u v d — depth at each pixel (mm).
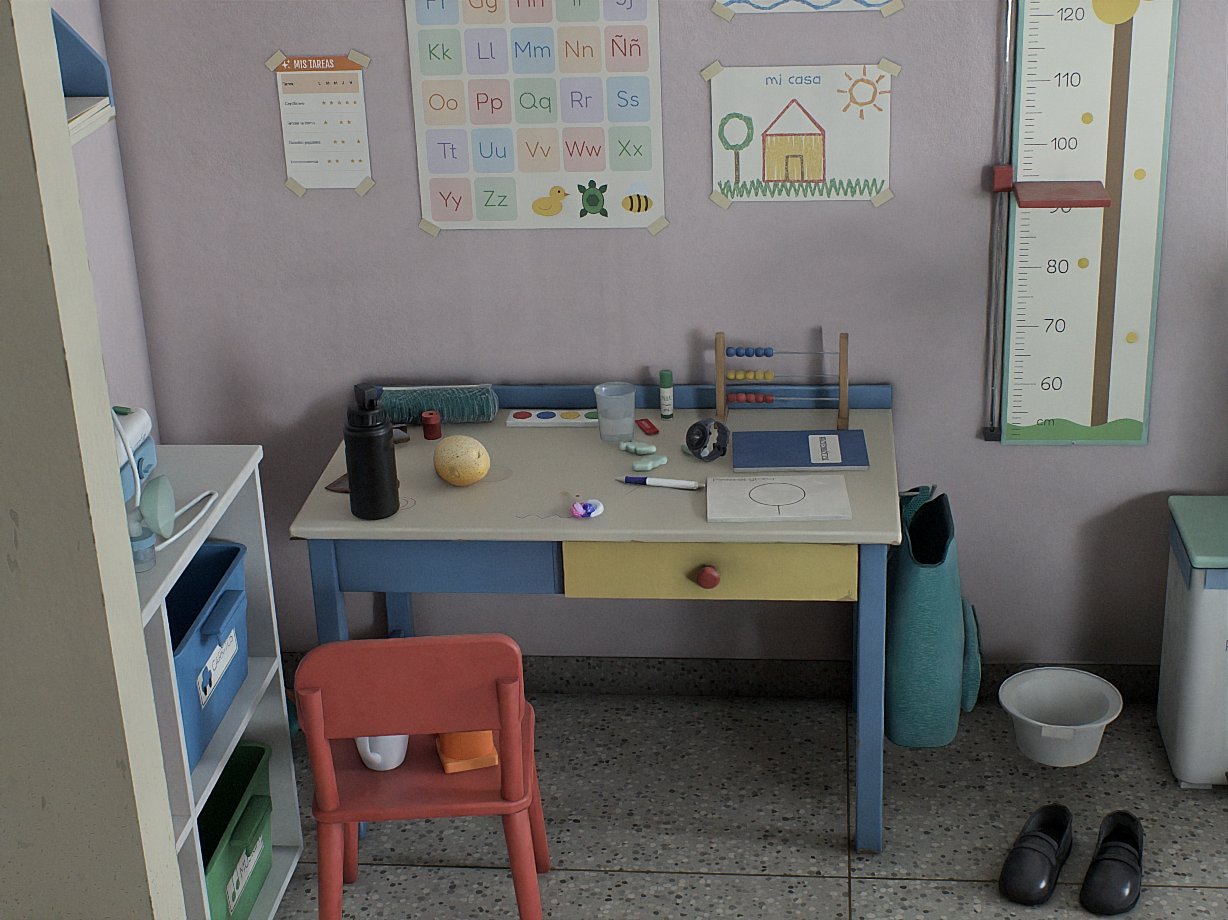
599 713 3440
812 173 3094
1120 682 3384
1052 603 3344
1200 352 3144
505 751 2585
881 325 3182
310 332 3293
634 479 2961
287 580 3484
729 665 3452
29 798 796
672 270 3183
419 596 3469
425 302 3250
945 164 3068
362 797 2649
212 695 2636
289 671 3552
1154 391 3177
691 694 3483
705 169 3112
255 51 3114
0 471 739
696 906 2901
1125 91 2987
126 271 3236
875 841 2998
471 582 2907
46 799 796
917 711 3016
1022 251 3101
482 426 3216
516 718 2562
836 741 3320
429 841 3089
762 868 2985
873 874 2959
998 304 3124
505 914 2902
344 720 2557
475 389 3204
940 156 3064
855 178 3090
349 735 2566
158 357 3340
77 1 3020
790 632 3419
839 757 3272
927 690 2998
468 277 3225
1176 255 3086
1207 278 3095
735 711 3427
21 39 678
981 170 3066
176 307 3301
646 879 2970
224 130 3170
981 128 3040
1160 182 3036
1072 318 3135
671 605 3423
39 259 704
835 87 3037
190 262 3266
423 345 3280
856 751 2962
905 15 2985
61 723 781
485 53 3074
